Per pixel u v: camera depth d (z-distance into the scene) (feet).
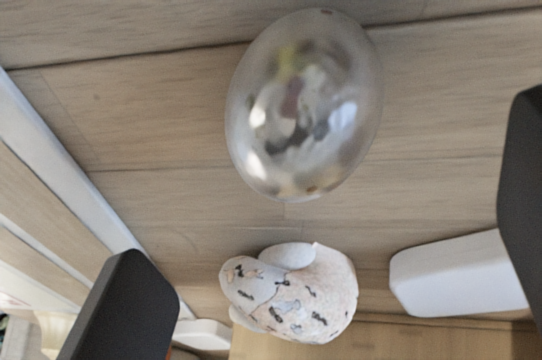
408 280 0.582
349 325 0.929
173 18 0.294
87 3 0.292
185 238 0.665
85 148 0.461
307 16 0.237
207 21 0.293
